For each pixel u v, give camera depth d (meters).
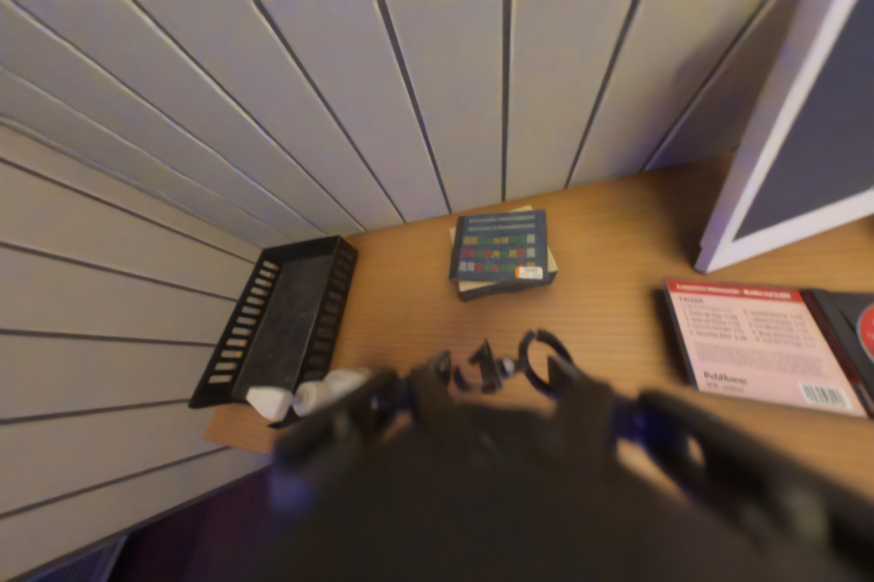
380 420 0.092
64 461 0.289
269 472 1.127
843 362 0.177
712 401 0.196
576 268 0.287
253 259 0.546
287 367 0.380
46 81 0.230
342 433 0.063
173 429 0.387
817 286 0.204
